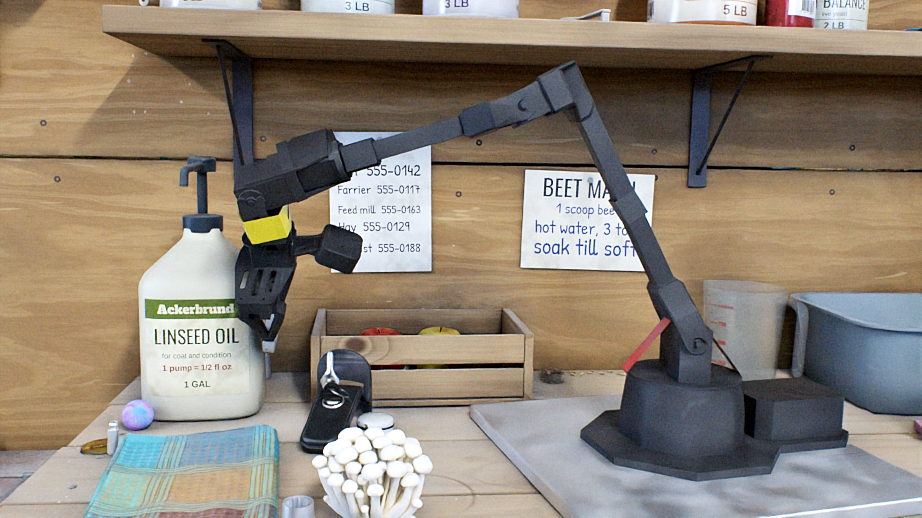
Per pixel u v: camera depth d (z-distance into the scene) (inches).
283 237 35.67
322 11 41.48
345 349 39.50
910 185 51.72
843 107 50.69
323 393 37.92
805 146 50.77
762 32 40.27
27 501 30.85
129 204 47.51
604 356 51.25
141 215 47.64
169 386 39.51
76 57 46.25
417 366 47.43
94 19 46.10
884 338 41.99
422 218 48.96
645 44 39.82
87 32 46.15
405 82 48.08
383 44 39.97
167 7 37.64
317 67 47.52
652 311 51.18
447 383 42.74
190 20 37.77
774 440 35.81
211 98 47.19
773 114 50.34
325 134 35.37
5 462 46.63
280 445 37.12
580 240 50.01
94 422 39.76
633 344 51.33
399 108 48.23
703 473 32.15
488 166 49.14
